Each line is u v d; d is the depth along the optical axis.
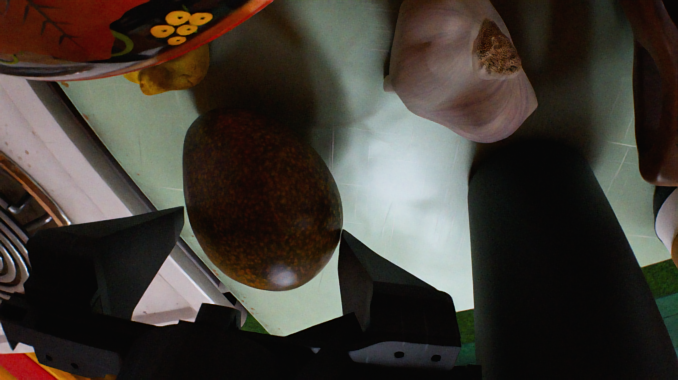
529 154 0.222
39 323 0.143
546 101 0.223
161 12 0.082
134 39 0.088
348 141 0.251
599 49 0.202
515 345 0.154
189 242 0.316
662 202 0.235
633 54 0.201
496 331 0.167
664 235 0.237
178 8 0.083
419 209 0.276
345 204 0.279
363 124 0.243
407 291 0.153
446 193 0.267
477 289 0.197
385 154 0.254
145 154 0.269
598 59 0.205
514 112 0.174
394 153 0.253
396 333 0.144
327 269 0.318
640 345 0.133
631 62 0.204
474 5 0.170
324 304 0.344
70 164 0.263
